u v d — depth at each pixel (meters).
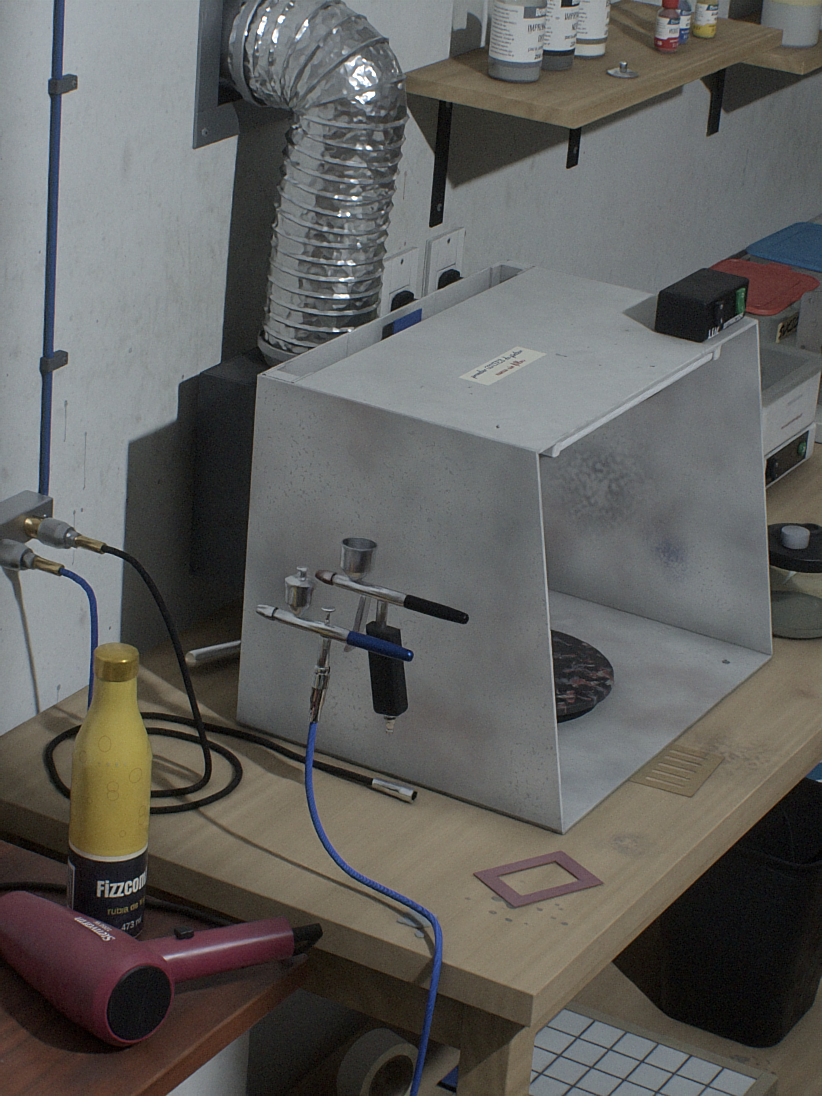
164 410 2.667
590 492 2.854
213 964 2.135
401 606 2.345
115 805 2.161
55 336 2.481
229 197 2.673
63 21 2.360
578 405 2.450
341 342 2.568
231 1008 2.151
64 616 2.607
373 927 2.276
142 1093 2.047
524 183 3.216
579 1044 3.266
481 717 2.445
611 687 2.669
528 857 2.401
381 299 2.971
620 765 2.562
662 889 2.399
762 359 3.300
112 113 2.471
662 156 3.537
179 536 2.750
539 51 2.897
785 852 3.412
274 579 2.512
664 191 3.571
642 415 2.799
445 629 2.437
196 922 2.262
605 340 2.616
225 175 2.657
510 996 2.215
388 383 2.463
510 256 3.232
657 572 2.842
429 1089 3.190
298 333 2.638
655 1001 3.398
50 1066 2.061
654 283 3.617
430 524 2.413
